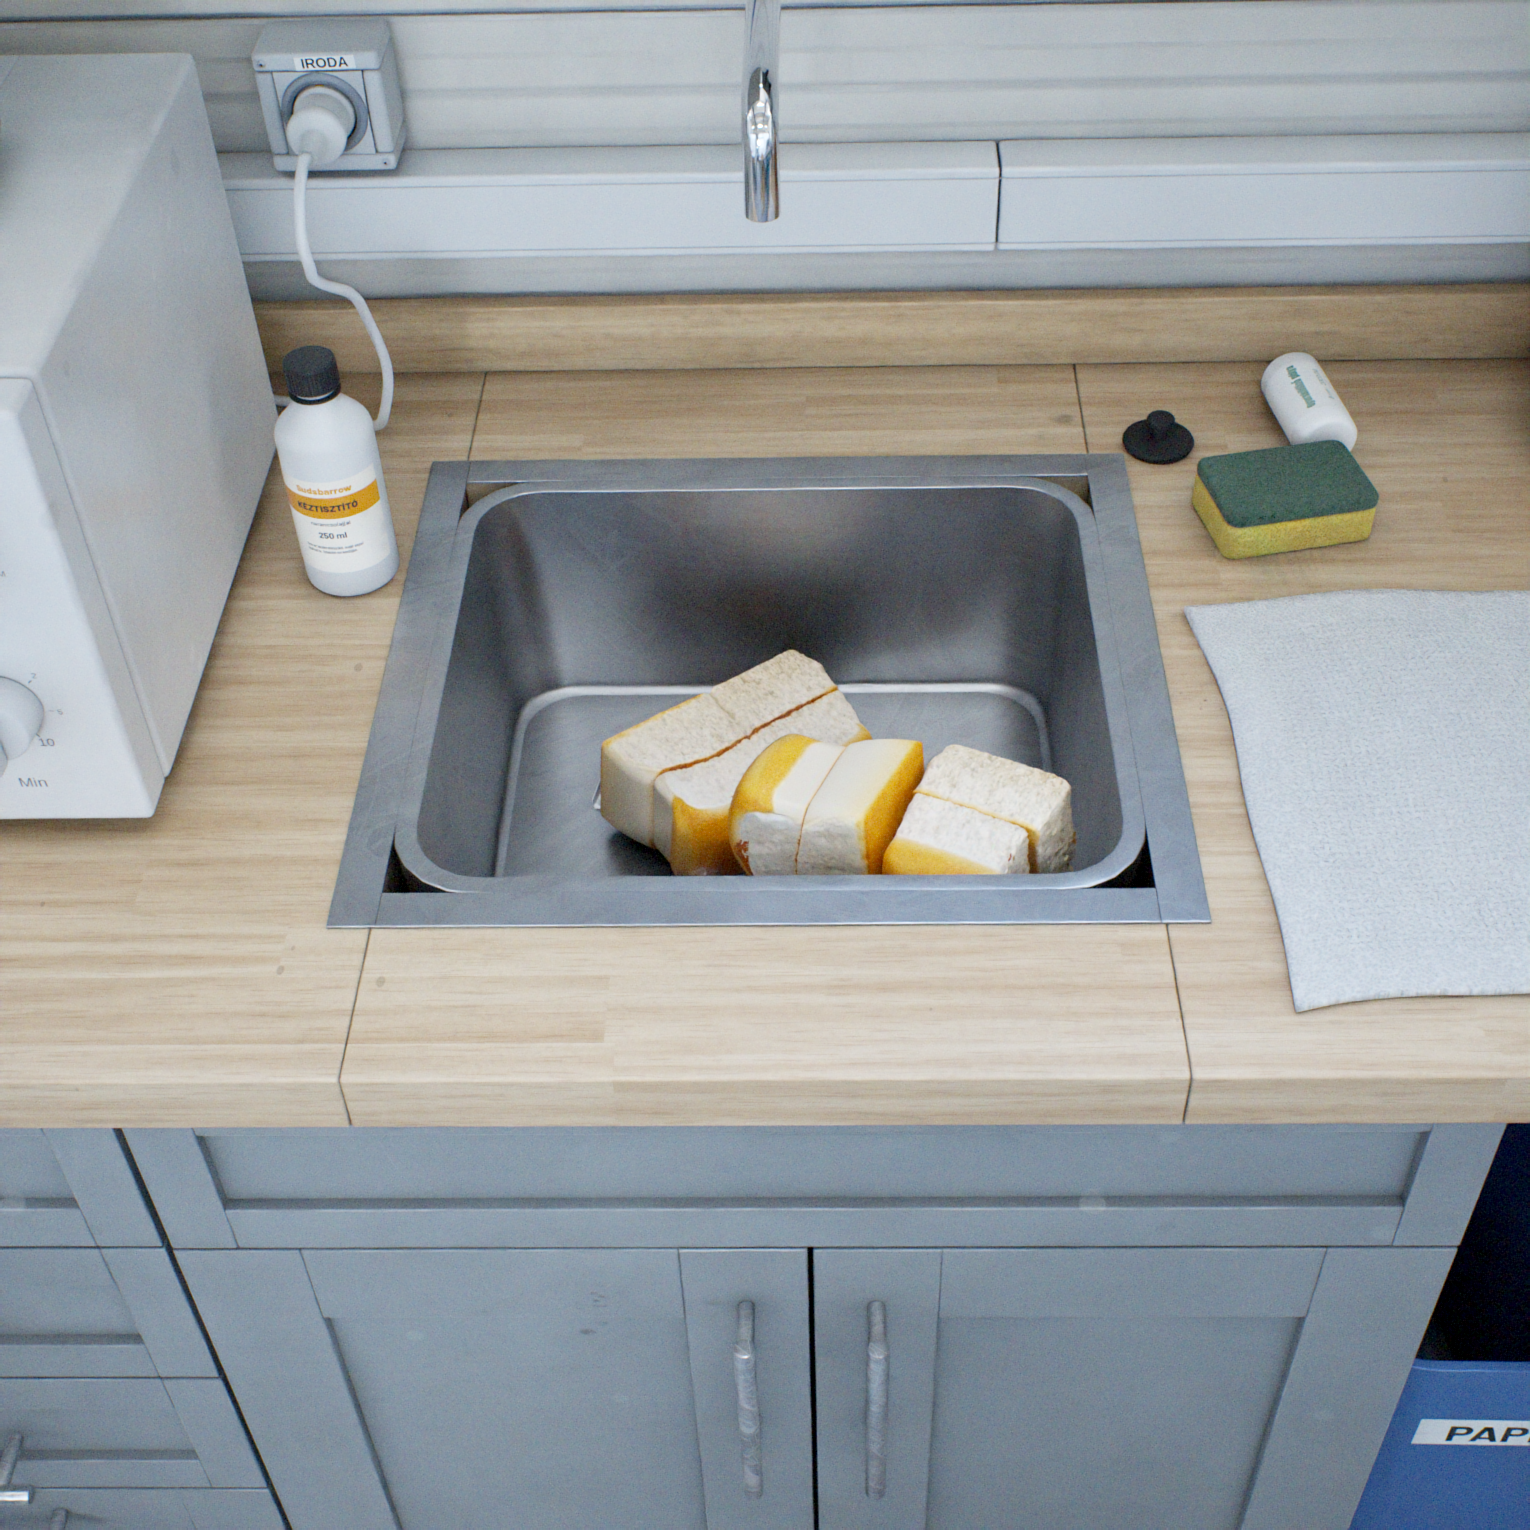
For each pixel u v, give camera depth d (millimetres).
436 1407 1232
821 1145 1034
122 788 1036
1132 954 990
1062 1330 1159
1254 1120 959
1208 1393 1208
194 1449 1274
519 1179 1059
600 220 1275
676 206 1267
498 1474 1293
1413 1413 1313
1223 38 1227
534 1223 1074
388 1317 1159
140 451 1033
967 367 1364
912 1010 968
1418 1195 1045
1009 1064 944
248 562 1229
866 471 1278
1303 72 1243
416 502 1269
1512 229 1271
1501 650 1139
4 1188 1071
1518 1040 947
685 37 1231
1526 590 1182
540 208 1269
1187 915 1005
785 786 1104
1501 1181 1621
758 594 1323
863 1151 1037
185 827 1068
